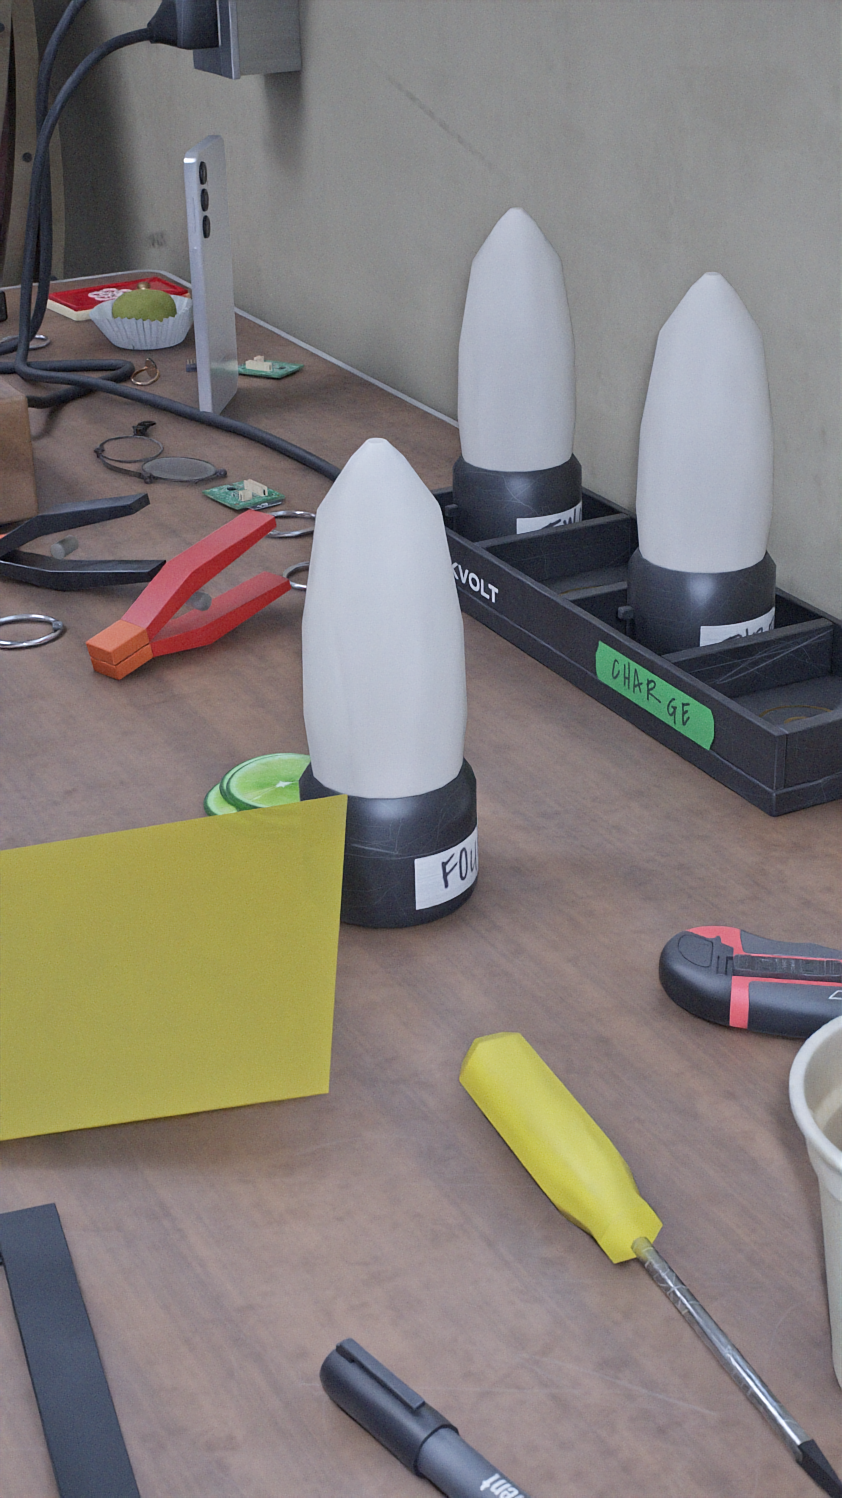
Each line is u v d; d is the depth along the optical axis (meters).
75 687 0.954
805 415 1.007
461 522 1.046
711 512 0.879
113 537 1.135
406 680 0.716
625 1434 0.525
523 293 0.989
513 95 1.183
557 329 1.001
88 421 1.333
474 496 1.032
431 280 1.320
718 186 1.029
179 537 1.133
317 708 0.730
